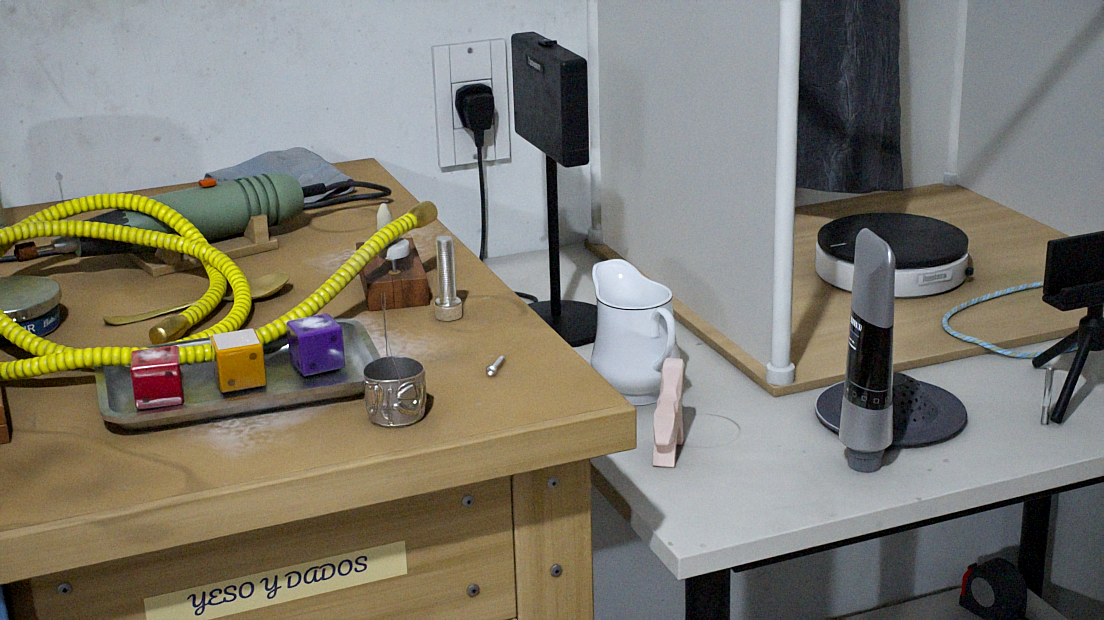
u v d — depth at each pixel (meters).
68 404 1.014
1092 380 1.283
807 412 1.244
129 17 1.383
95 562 0.885
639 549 1.792
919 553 1.956
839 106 1.566
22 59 1.362
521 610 1.041
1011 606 1.861
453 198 1.557
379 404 0.963
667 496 1.126
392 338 1.099
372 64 1.479
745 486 1.136
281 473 0.920
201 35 1.411
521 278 1.532
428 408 0.994
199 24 1.407
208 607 0.952
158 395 0.992
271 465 0.929
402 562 0.993
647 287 1.279
